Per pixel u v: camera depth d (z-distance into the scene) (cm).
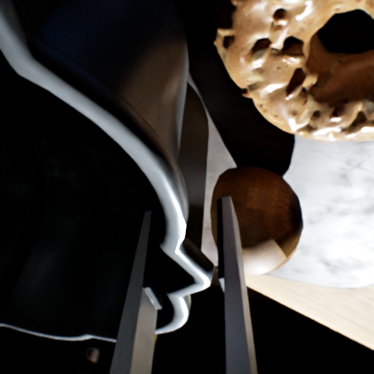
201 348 311.2
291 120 15.8
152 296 13.1
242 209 19.3
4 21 6.5
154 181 8.9
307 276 31.0
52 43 8.0
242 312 11.2
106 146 23.8
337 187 22.4
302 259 29.3
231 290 11.8
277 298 72.9
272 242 19.4
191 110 15.3
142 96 9.4
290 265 30.4
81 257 25.1
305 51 14.2
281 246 19.6
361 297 65.0
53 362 521.2
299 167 21.9
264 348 274.8
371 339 76.8
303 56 13.9
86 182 26.1
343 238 26.0
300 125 16.1
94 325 21.2
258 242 19.3
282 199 19.8
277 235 19.4
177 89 11.6
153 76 10.1
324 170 21.6
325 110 15.4
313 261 29.1
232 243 13.0
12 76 17.2
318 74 14.9
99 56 8.7
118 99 7.8
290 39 13.6
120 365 11.1
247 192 19.6
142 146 8.1
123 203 24.2
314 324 223.0
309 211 24.7
